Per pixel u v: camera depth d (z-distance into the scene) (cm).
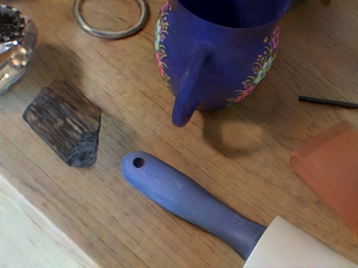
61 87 57.1
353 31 73.5
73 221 55.9
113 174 58.8
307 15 73.3
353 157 61.4
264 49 57.2
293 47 70.5
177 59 57.2
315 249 53.0
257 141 63.5
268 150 63.3
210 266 56.3
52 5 67.3
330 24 73.3
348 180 60.0
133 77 64.5
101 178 58.4
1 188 58.1
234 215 55.0
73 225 55.7
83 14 67.4
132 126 61.7
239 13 64.3
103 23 67.3
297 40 71.1
